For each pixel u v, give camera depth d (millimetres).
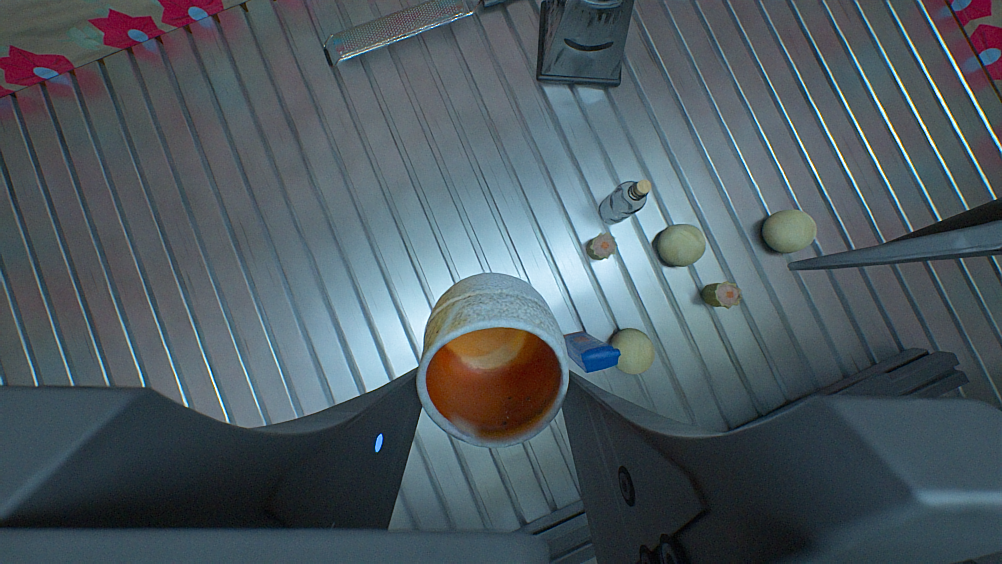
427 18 428
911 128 439
